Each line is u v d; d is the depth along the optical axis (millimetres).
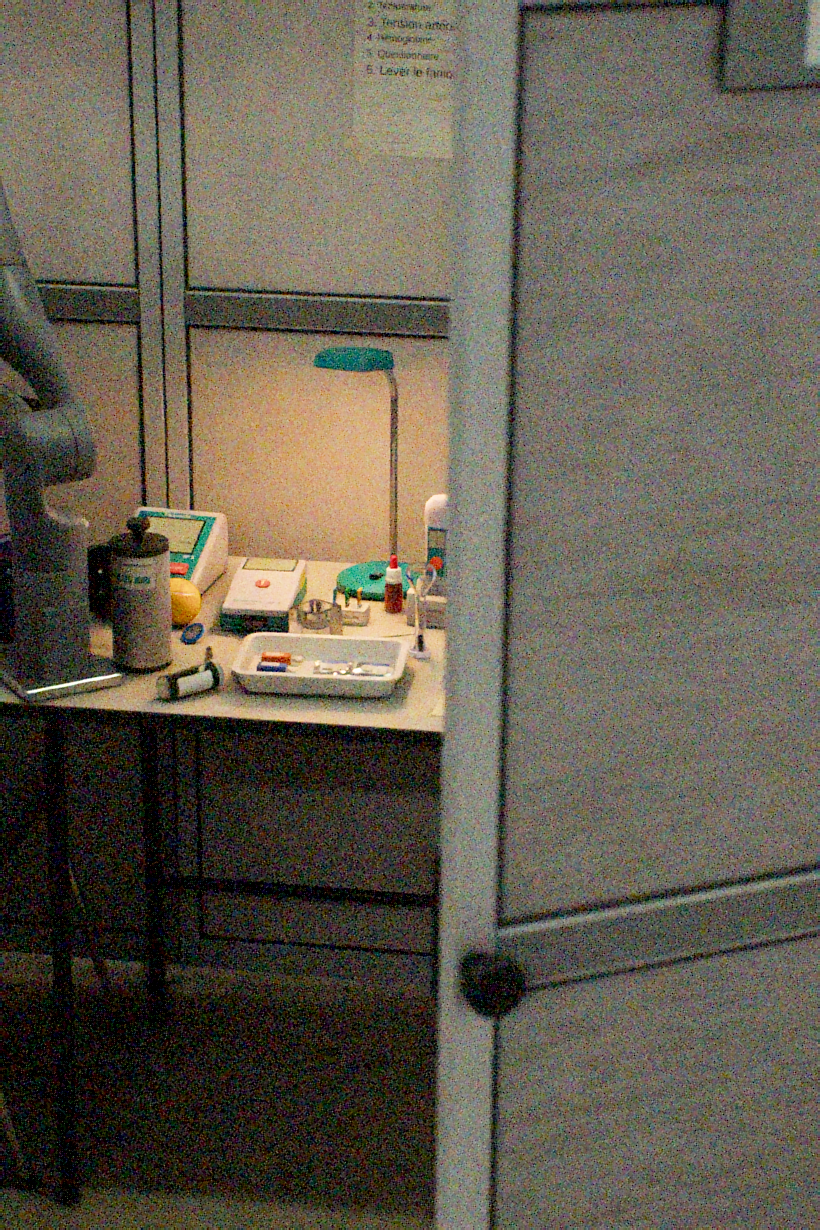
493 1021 1715
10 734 3803
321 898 3678
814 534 1684
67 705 3041
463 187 1500
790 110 1569
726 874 1753
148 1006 3847
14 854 3875
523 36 1480
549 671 1640
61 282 3534
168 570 3124
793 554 1683
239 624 3277
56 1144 3480
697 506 1641
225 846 3815
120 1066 3678
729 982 1787
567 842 1692
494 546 1585
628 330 1577
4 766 3562
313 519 3606
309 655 3185
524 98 1496
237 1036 3763
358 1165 3436
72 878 3715
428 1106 3582
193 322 3523
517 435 1571
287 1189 3380
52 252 3523
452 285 1535
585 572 1625
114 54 3411
